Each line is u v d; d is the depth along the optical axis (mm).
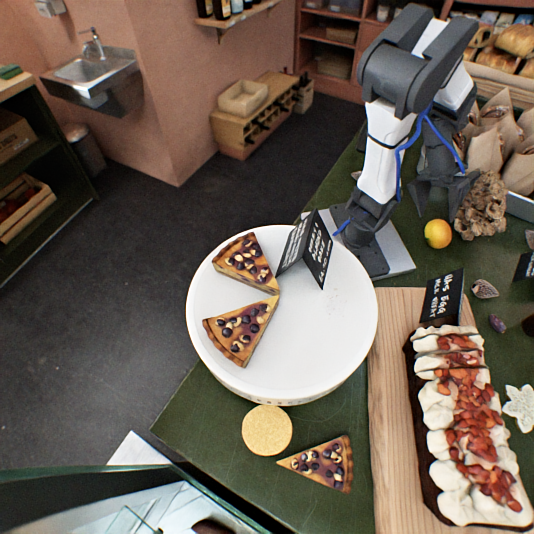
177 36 1491
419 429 427
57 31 1523
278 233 567
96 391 1399
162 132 1747
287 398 415
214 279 519
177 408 524
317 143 2342
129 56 1385
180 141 1918
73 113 2106
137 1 1218
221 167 2214
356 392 530
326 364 439
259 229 571
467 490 348
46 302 1664
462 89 462
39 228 1772
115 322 1594
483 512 330
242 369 439
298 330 468
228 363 444
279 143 2349
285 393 417
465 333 448
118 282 1725
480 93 788
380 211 564
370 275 627
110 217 1995
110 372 1450
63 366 1464
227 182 2127
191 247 1841
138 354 1499
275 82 2256
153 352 1505
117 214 2006
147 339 1542
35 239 1821
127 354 1500
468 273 652
